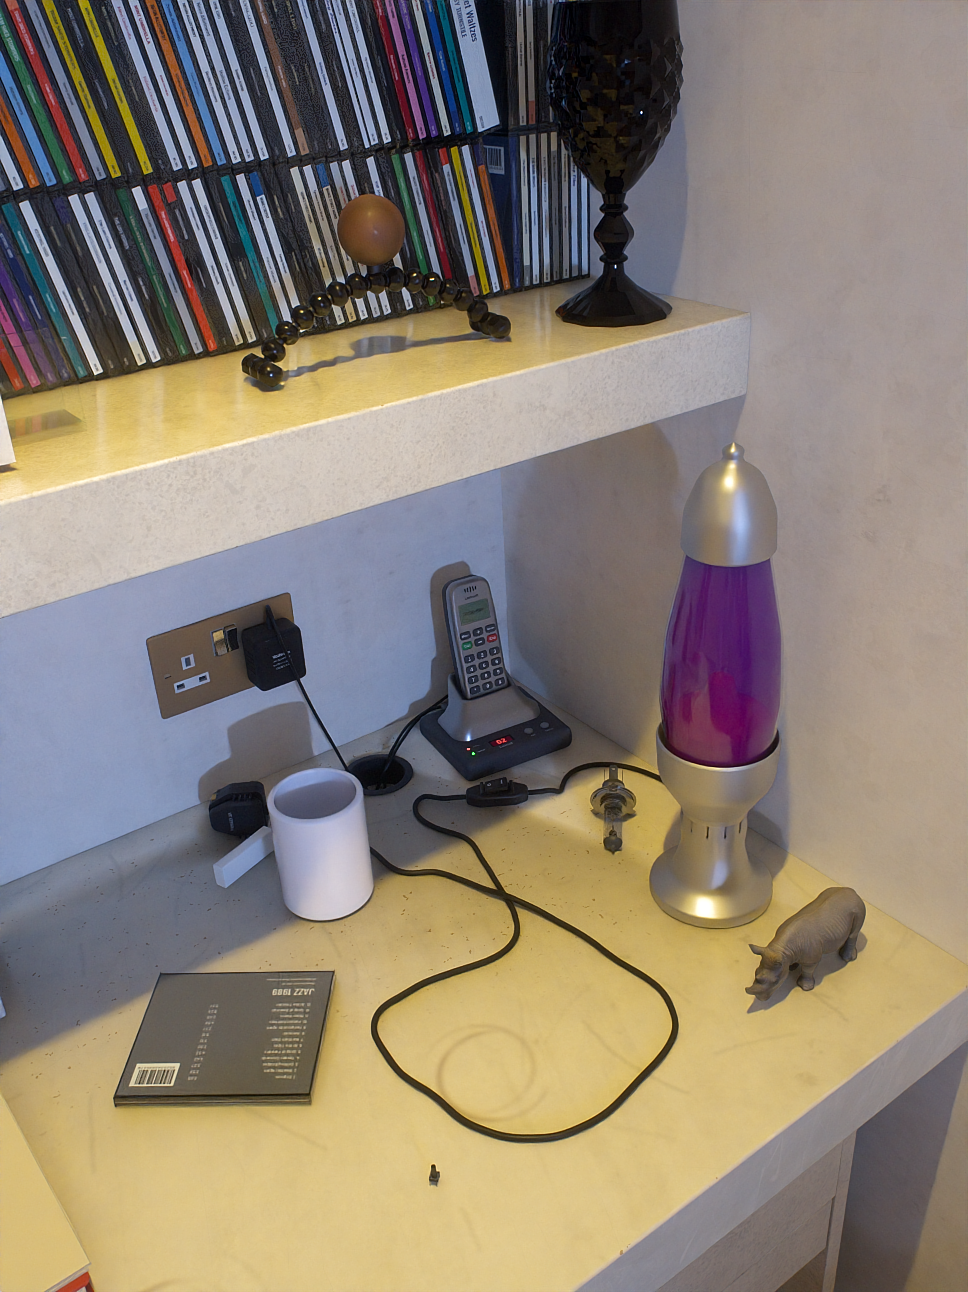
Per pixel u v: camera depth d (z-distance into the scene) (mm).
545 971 943
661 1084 841
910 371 804
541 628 1275
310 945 981
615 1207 757
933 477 815
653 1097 831
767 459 934
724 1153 789
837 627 930
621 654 1173
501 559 1289
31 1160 775
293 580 1139
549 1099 834
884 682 909
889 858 963
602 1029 888
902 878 958
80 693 1048
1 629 984
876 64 753
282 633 1109
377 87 855
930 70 725
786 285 866
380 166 880
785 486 928
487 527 1261
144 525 667
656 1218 749
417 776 1189
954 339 769
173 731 1119
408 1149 802
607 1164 785
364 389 764
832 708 962
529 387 796
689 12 859
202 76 780
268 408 737
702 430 983
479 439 787
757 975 883
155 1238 752
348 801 1023
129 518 660
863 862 989
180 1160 803
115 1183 789
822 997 906
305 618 1163
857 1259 1171
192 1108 840
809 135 810
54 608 1005
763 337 898
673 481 1031
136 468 653
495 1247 736
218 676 1122
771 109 828
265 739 1186
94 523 649
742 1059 857
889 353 813
